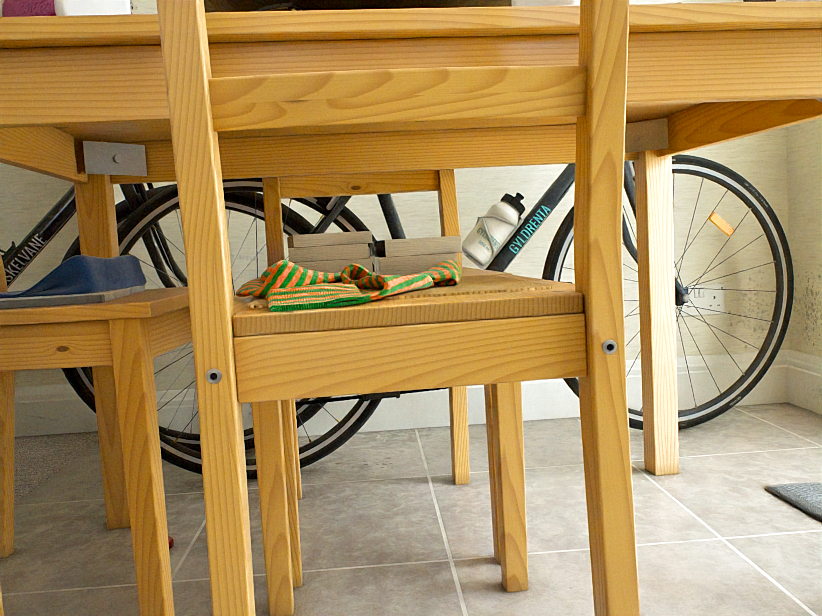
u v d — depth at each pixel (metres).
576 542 1.242
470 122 1.406
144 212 1.568
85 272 1.040
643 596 1.046
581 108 0.650
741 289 2.103
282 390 0.662
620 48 0.630
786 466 1.565
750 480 1.492
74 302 0.958
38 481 1.763
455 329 0.674
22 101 0.755
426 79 0.618
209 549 0.646
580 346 0.688
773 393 2.114
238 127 0.620
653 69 0.834
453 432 1.548
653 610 1.006
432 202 2.036
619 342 0.678
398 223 1.681
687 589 1.059
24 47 0.753
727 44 0.842
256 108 0.615
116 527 1.425
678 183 2.069
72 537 1.394
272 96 0.613
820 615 0.969
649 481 1.521
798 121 1.076
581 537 1.261
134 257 1.226
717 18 0.809
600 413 0.680
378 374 0.670
